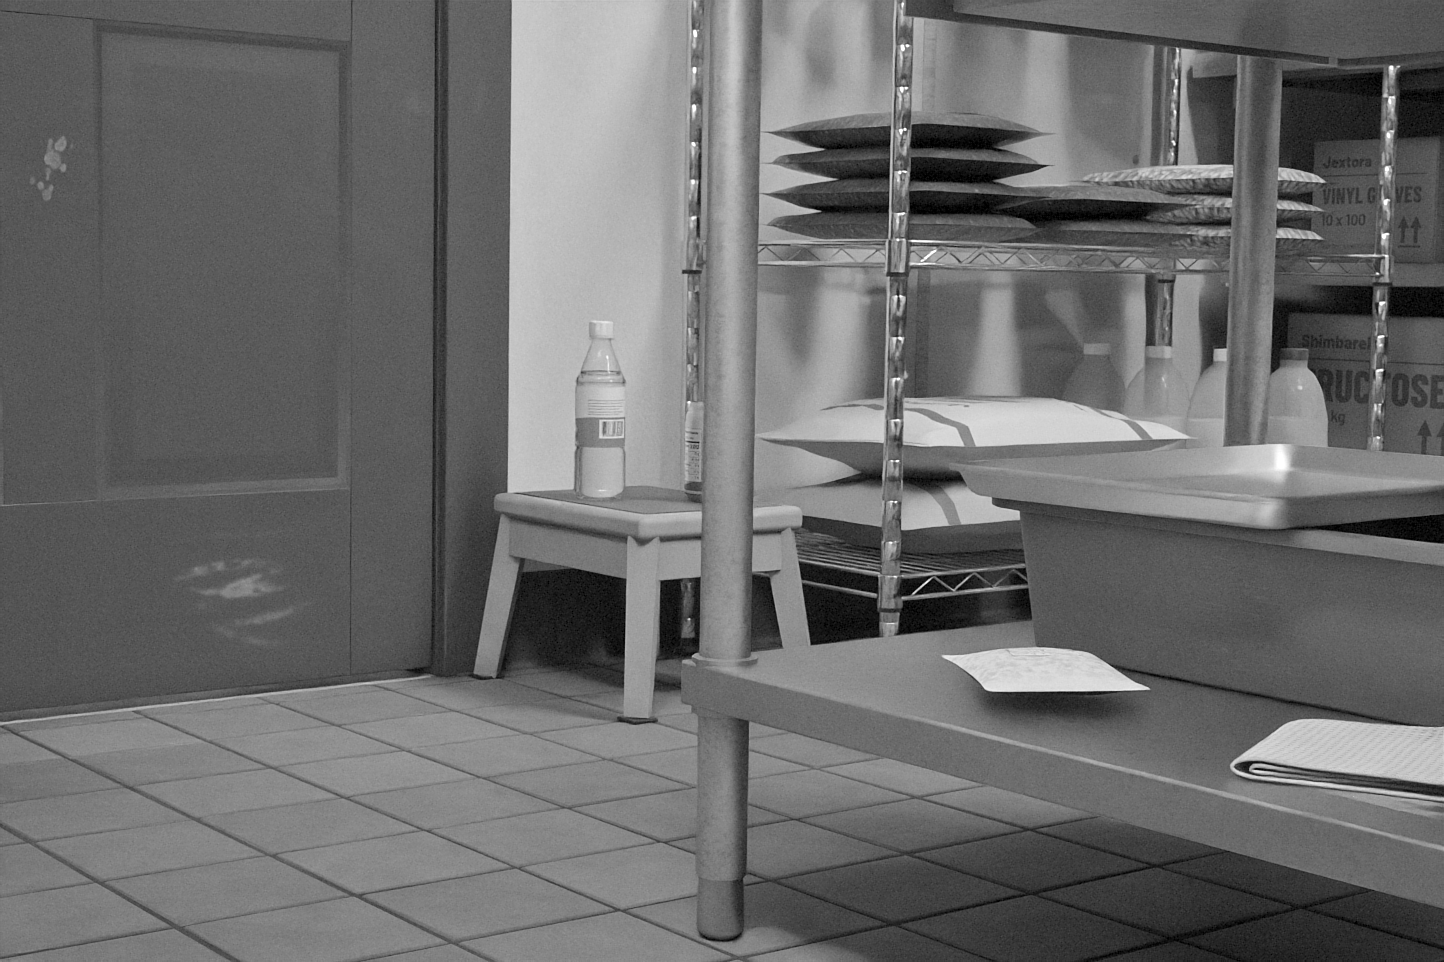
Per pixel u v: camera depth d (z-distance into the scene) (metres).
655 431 3.047
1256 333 2.070
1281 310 3.848
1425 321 3.435
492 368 2.865
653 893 1.874
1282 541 1.557
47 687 2.554
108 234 2.563
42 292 2.513
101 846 1.996
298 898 1.841
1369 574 1.527
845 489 2.927
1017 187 3.061
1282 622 1.594
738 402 1.698
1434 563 1.459
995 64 3.383
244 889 1.865
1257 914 1.842
